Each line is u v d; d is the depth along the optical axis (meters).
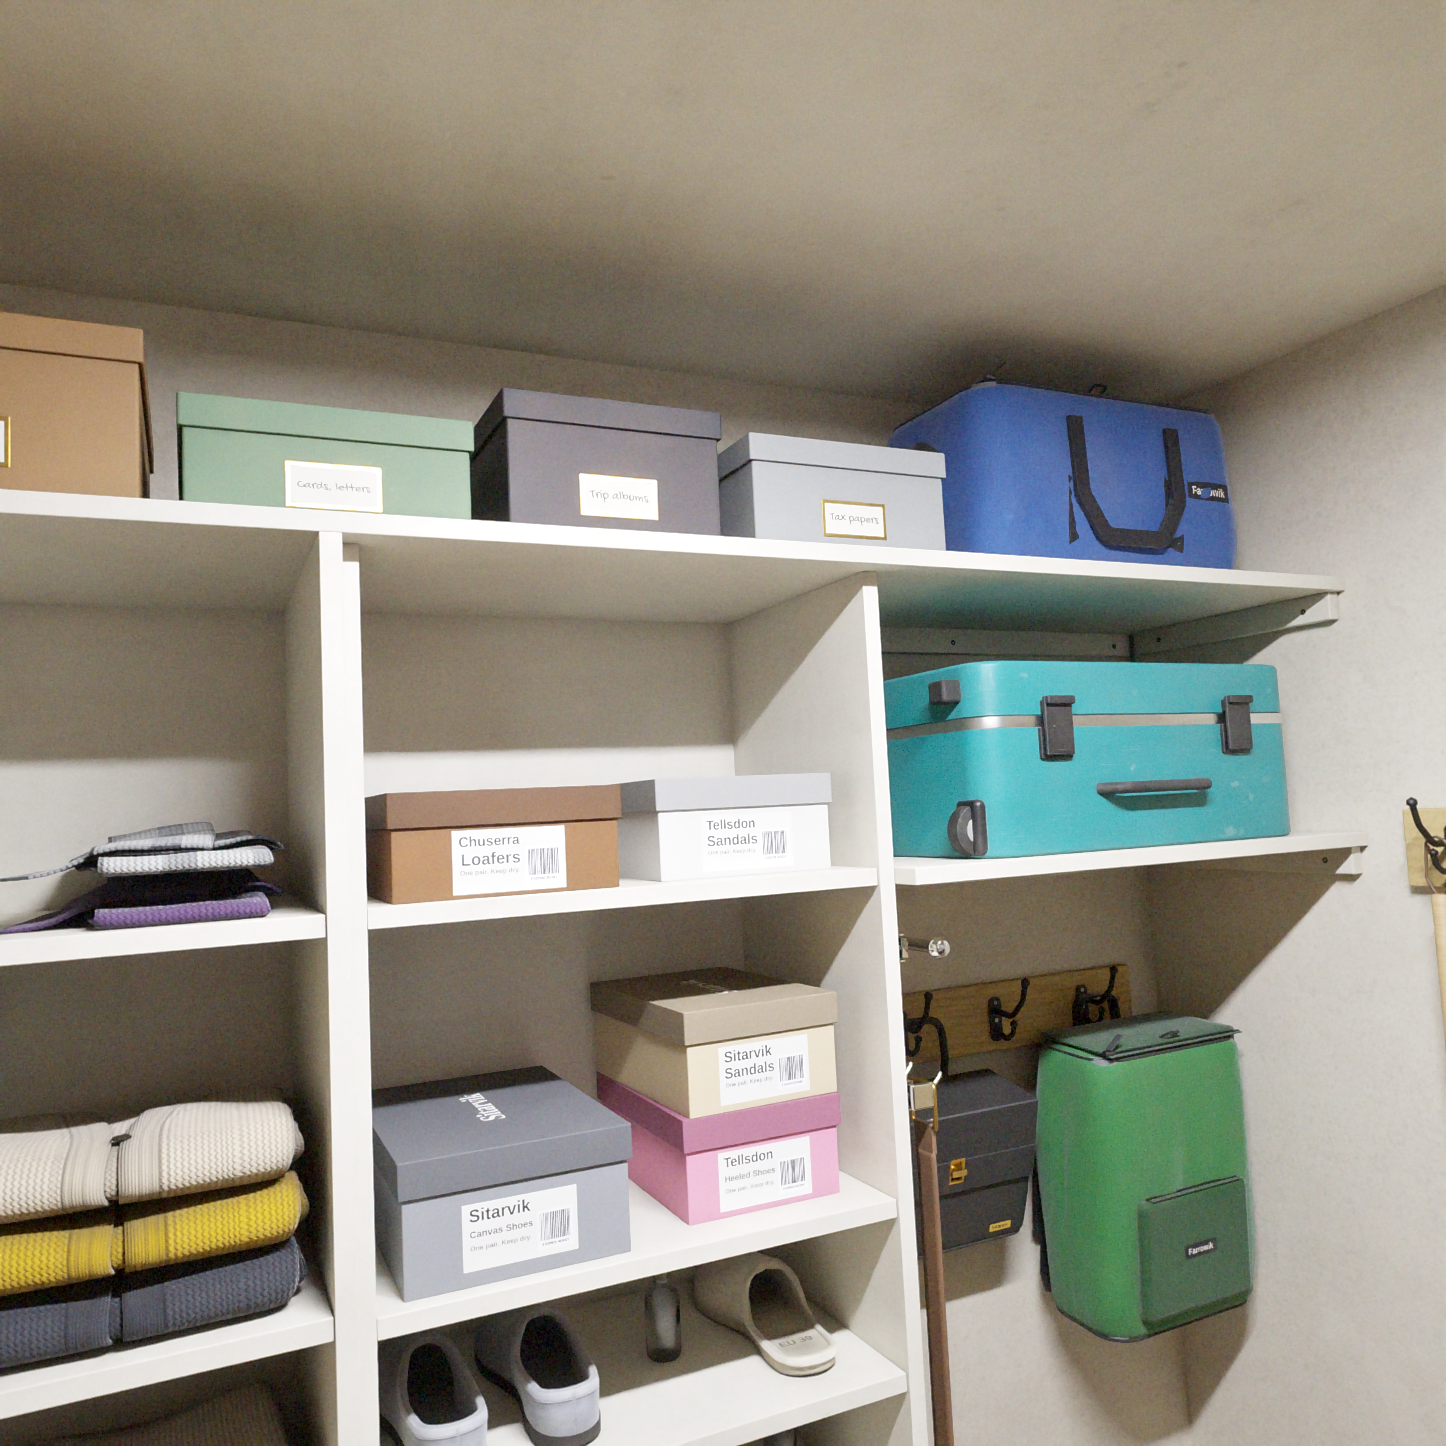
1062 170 1.130
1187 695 1.448
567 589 1.295
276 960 1.302
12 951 0.866
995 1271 1.693
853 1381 1.196
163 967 1.253
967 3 0.885
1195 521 1.562
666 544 1.128
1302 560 1.625
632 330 1.456
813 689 1.375
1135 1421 1.780
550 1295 1.055
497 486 1.158
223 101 0.960
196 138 1.009
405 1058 1.353
